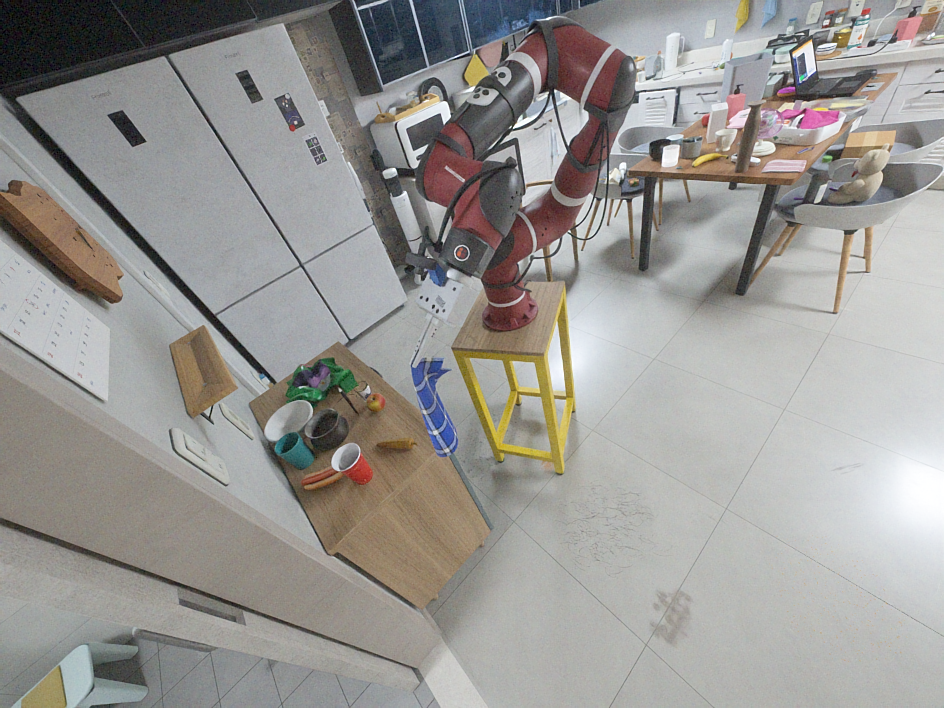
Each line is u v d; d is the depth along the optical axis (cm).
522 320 126.6
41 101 149.1
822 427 153.3
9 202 59.8
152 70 165.9
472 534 134.9
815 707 100.6
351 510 93.0
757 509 138.1
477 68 339.5
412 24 261.6
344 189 241.3
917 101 225.6
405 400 116.7
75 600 44.8
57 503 43.4
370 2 239.8
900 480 133.0
